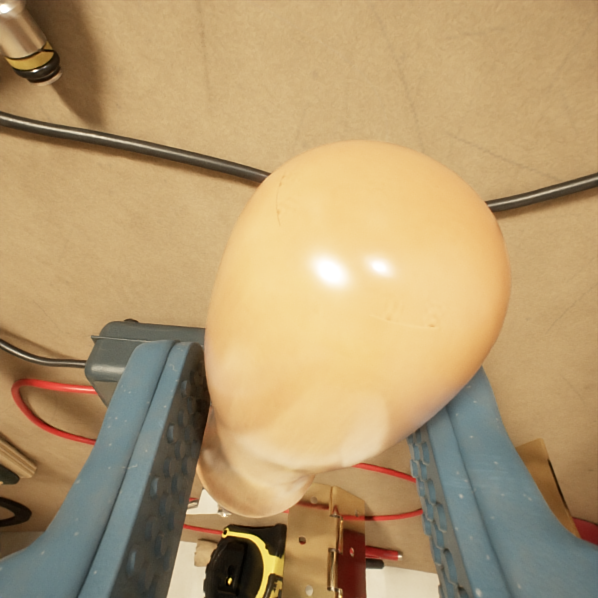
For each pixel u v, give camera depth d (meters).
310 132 0.114
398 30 0.094
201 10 0.095
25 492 0.412
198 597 0.494
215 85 0.107
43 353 0.215
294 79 0.104
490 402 0.060
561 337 0.166
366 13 0.092
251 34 0.098
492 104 0.104
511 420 0.219
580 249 0.134
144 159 0.125
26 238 0.155
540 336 0.167
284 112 0.110
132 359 0.075
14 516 0.478
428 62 0.098
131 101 0.112
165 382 0.069
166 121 0.115
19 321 0.196
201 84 0.107
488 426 0.057
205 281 0.162
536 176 0.117
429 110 0.106
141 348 0.077
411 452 0.071
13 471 0.331
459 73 0.099
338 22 0.094
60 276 0.169
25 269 0.168
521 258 0.139
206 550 0.484
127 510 0.053
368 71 0.101
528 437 0.231
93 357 0.168
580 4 0.090
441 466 0.053
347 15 0.093
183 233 0.145
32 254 0.161
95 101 0.113
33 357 0.191
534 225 0.129
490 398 0.061
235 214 0.137
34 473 0.368
